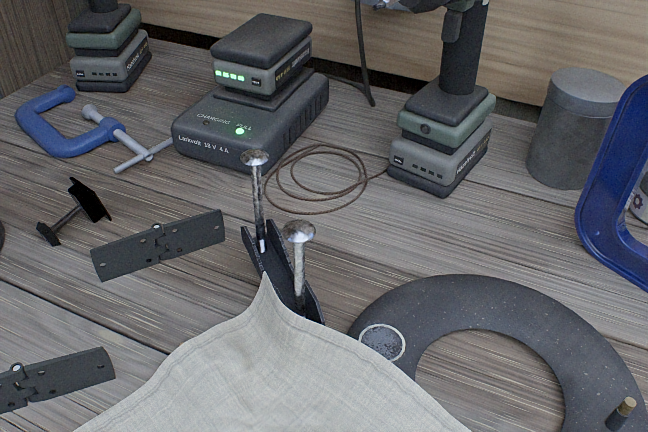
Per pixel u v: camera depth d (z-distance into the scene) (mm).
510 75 673
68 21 951
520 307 440
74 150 605
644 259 464
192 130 578
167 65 795
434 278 467
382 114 699
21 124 644
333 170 604
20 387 370
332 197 564
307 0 725
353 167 609
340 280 481
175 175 592
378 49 726
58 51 950
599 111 519
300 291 383
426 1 391
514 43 647
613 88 535
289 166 608
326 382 388
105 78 712
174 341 427
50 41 928
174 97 723
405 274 488
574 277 488
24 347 419
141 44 760
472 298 447
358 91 744
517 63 660
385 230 531
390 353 404
